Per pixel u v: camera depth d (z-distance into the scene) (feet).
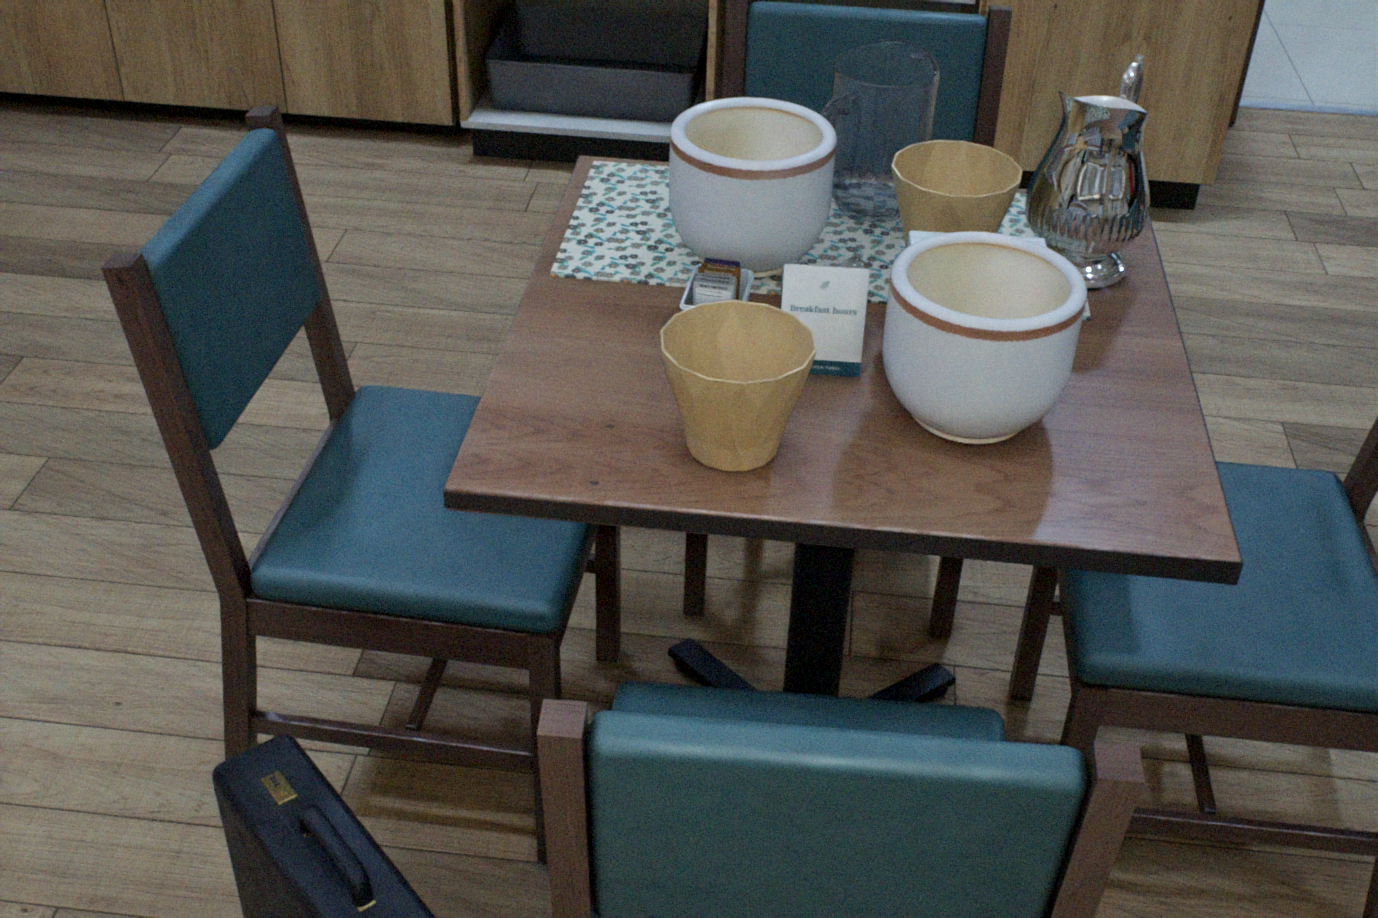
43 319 10.330
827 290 5.393
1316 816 7.133
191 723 7.404
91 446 9.188
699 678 7.623
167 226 5.591
